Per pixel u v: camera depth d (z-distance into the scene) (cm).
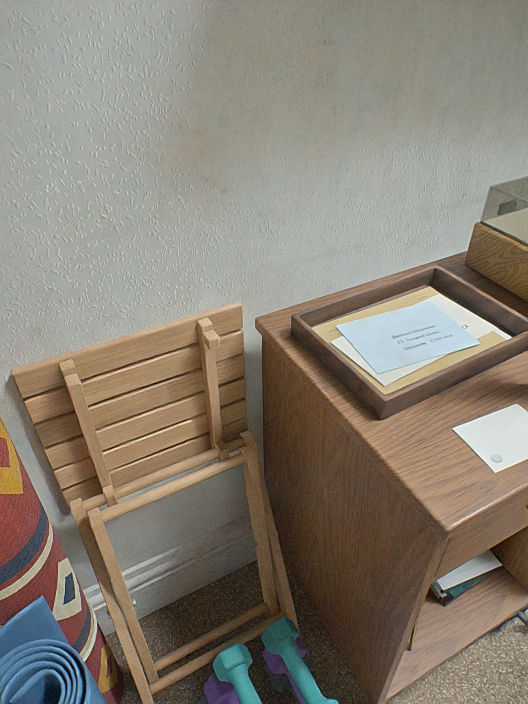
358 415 63.2
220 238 72.4
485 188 92.7
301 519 91.9
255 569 123.4
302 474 84.6
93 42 52.4
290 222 76.5
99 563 84.4
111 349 72.5
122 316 71.9
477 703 101.5
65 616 75.8
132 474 88.9
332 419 68.5
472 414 63.1
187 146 62.9
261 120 65.5
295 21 60.7
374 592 73.5
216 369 81.6
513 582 103.0
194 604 117.2
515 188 96.7
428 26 69.3
